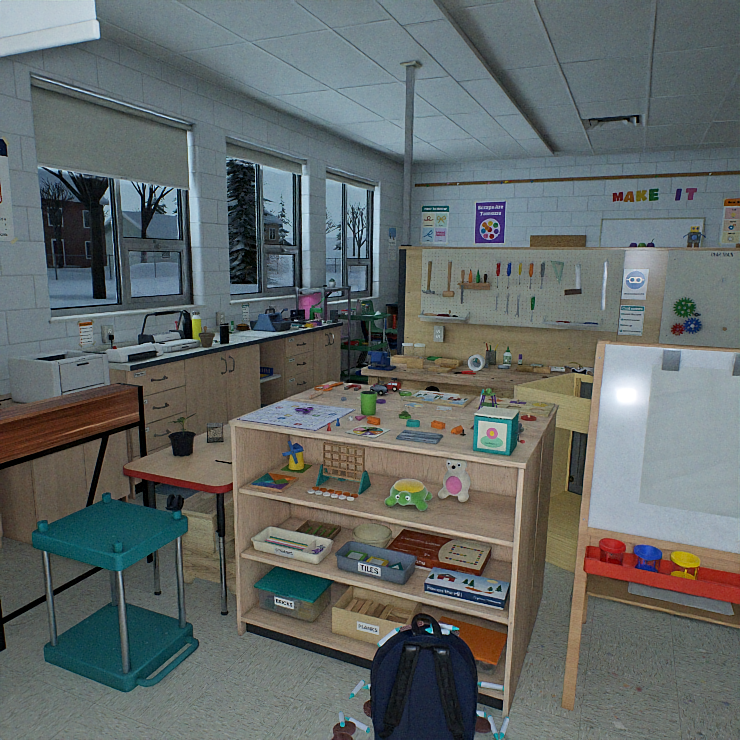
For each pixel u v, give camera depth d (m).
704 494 1.896
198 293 5.073
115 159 4.193
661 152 7.698
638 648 2.374
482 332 4.446
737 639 2.439
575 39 3.849
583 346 4.174
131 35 3.877
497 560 2.324
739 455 1.862
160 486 3.982
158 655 2.219
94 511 2.343
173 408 3.988
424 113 5.848
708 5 3.315
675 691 2.139
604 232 8.117
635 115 6.304
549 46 3.967
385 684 1.845
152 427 3.825
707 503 1.891
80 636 2.313
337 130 6.676
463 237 8.916
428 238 9.131
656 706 2.065
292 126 6.093
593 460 2.022
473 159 8.484
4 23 0.999
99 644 2.267
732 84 4.758
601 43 3.913
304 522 2.637
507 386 3.751
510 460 1.840
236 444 2.267
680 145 7.280
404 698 1.809
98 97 3.968
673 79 4.662
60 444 2.462
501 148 7.625
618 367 2.008
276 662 2.265
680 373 1.934
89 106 3.960
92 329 4.052
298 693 2.105
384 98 5.321
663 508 1.940
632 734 1.941
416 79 4.748
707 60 4.215
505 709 1.991
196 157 4.852
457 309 4.461
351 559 2.199
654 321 3.966
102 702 2.051
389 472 2.458
